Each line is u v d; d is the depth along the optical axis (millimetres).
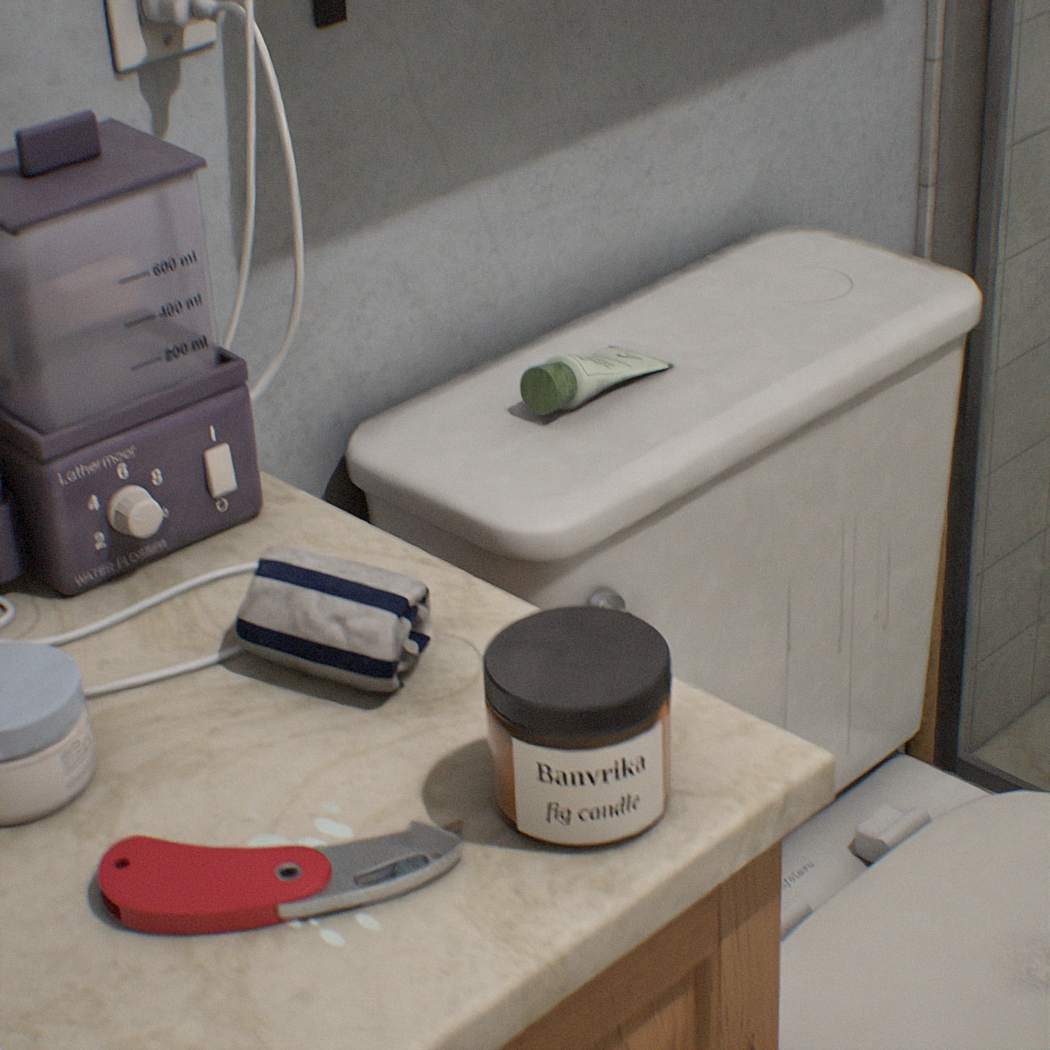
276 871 907
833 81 1694
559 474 1348
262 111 1300
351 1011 852
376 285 1415
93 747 988
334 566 1041
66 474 1088
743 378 1449
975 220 1867
